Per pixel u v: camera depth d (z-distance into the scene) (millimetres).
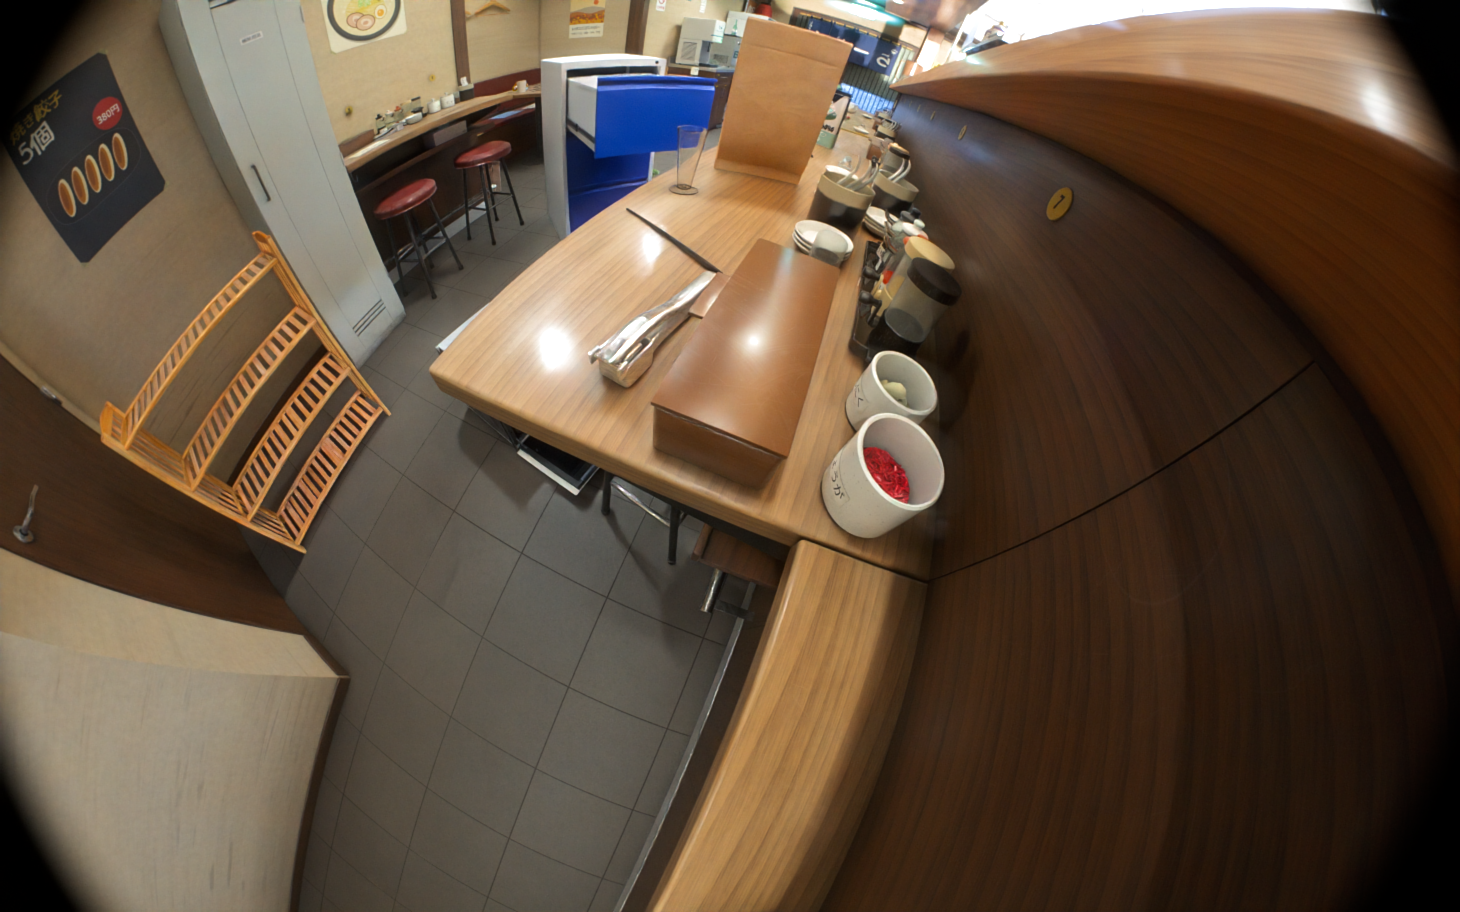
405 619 820
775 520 297
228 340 548
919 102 1070
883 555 298
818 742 218
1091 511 143
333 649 673
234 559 511
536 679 859
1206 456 72
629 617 1006
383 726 625
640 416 317
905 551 303
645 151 998
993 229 337
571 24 1708
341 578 794
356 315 1019
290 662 453
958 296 300
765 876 156
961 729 165
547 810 662
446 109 981
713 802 186
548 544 1054
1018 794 96
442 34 663
